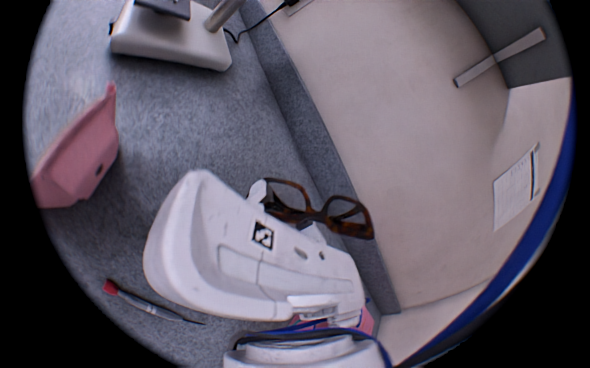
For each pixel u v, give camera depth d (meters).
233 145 0.227
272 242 0.080
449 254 0.212
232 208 0.077
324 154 0.350
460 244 0.201
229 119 0.243
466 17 0.190
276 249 0.078
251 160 0.243
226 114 0.242
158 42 0.131
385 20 0.288
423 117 0.271
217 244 0.053
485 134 0.198
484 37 0.171
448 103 0.243
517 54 0.094
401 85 0.289
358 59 0.325
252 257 0.062
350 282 0.100
